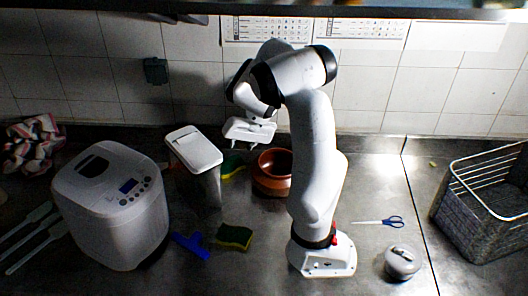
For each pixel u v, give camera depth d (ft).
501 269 4.699
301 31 4.881
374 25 4.800
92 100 5.701
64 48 5.196
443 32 4.822
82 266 4.693
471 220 4.553
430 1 3.537
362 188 5.488
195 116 5.797
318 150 3.598
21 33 5.089
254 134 5.405
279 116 5.729
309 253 4.469
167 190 5.444
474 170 5.047
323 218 4.216
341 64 5.156
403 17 3.533
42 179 5.569
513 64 5.061
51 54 5.261
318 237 4.340
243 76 4.321
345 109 5.601
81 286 4.529
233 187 5.483
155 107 5.728
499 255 4.731
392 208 5.269
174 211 5.212
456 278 4.621
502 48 4.931
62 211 4.295
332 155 3.710
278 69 3.462
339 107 5.584
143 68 5.327
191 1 3.529
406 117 5.645
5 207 5.250
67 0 3.572
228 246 4.869
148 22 4.912
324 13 3.537
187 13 3.593
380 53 5.038
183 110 5.738
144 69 5.160
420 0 3.549
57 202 4.226
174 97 5.600
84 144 6.028
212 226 5.059
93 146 4.550
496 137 5.691
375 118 5.679
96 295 4.459
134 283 4.553
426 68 5.146
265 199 5.348
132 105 5.725
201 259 4.753
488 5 3.491
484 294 4.495
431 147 5.793
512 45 4.901
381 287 4.540
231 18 4.818
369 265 4.719
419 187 5.509
